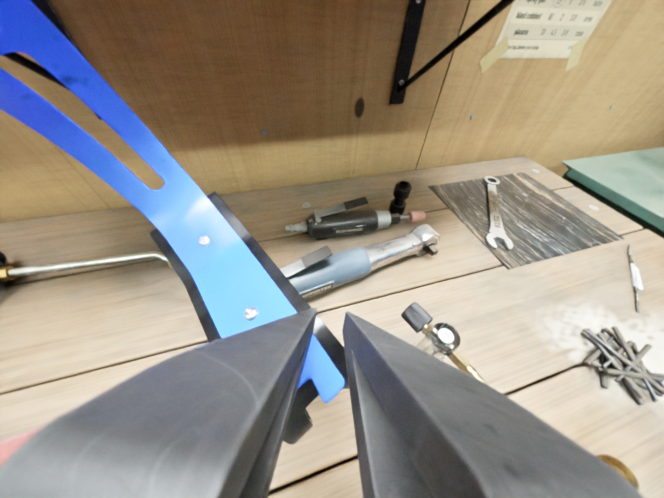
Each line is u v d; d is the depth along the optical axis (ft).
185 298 0.930
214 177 1.311
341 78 1.135
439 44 1.150
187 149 1.168
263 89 1.077
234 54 0.961
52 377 0.732
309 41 0.999
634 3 1.277
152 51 0.888
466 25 1.124
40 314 0.861
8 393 0.700
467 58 1.236
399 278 1.042
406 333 0.876
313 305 0.935
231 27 0.902
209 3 0.842
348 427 0.682
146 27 0.841
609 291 1.047
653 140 2.303
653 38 1.470
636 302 1.004
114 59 0.875
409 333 0.877
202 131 1.130
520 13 1.151
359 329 0.244
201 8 0.845
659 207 1.541
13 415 0.665
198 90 1.012
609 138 2.079
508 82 1.404
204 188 1.341
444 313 0.938
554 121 1.741
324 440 0.660
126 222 1.195
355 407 0.228
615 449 0.676
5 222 1.159
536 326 0.919
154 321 0.863
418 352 0.194
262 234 1.183
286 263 1.068
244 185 1.398
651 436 0.701
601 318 0.953
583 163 1.911
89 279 0.967
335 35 1.010
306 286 0.861
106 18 0.800
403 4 1.000
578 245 1.232
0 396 0.693
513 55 1.292
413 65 1.185
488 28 1.161
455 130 1.546
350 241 1.179
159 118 1.044
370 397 0.223
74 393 0.706
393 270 1.070
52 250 1.056
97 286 0.947
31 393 0.701
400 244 1.021
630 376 0.755
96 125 0.999
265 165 1.345
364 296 0.973
